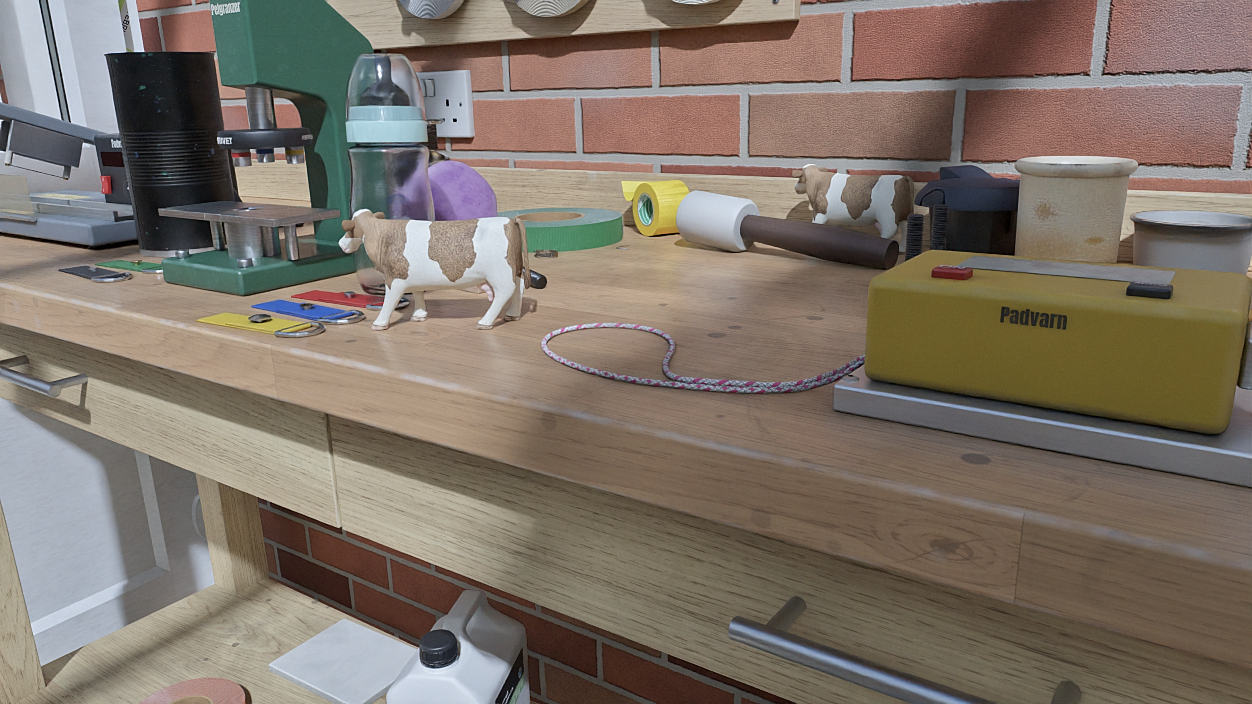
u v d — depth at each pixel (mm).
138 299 731
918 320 414
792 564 461
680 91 1006
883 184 807
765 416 435
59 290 775
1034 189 674
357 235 610
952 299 402
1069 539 325
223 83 771
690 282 740
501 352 554
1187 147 748
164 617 1561
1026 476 362
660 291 710
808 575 457
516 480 564
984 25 813
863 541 373
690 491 418
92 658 1450
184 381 772
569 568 556
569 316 639
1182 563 305
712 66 976
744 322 610
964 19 822
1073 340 378
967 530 346
